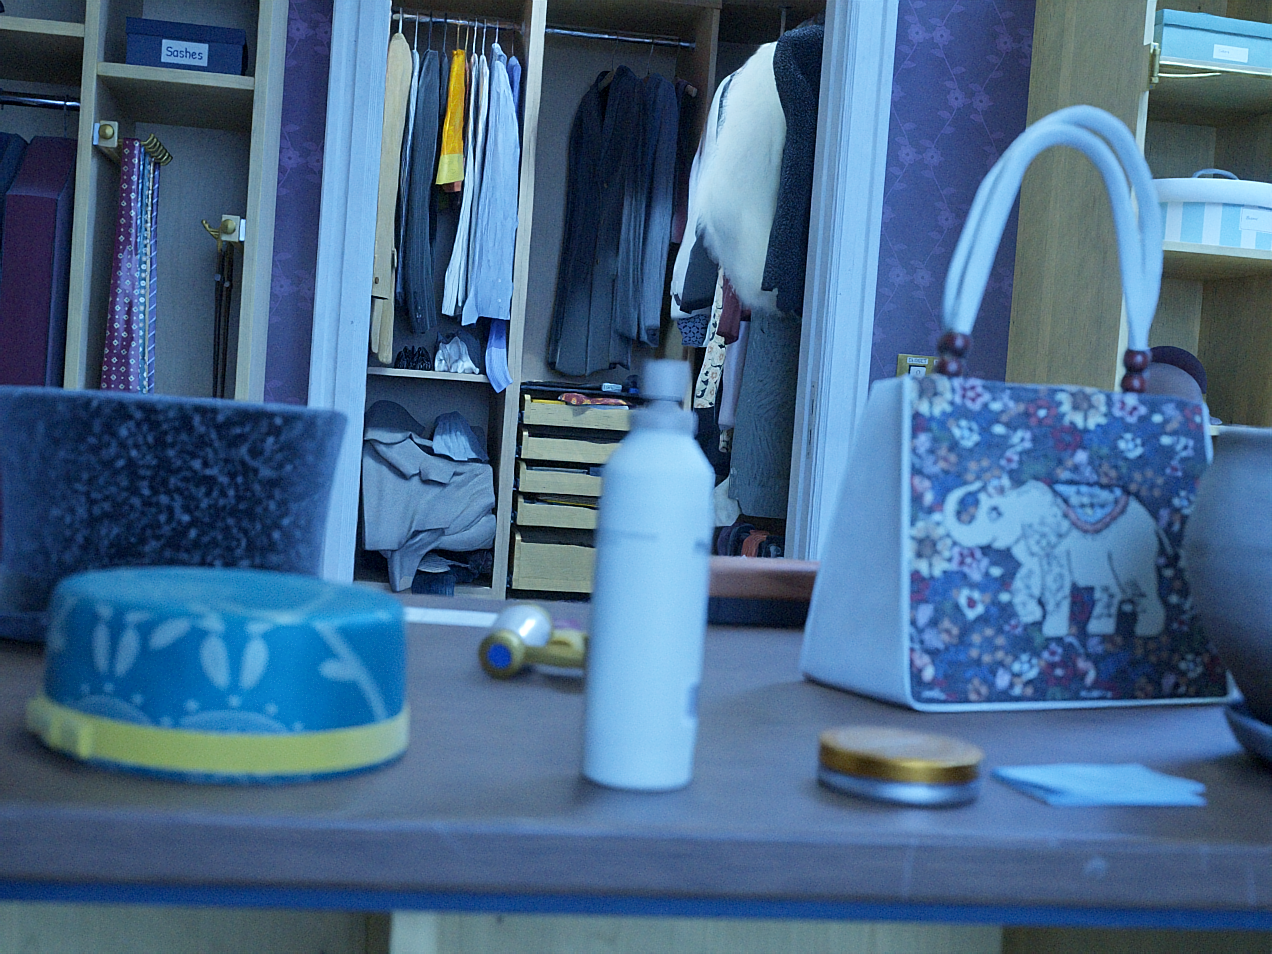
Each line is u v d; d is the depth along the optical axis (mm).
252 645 701
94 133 2934
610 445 4856
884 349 3762
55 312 2942
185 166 3494
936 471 1009
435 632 1161
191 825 654
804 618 1318
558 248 5341
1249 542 838
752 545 4116
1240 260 3355
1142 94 3238
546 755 798
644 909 700
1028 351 3689
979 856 706
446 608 1287
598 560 749
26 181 2938
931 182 3757
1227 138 3796
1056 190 3595
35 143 3053
